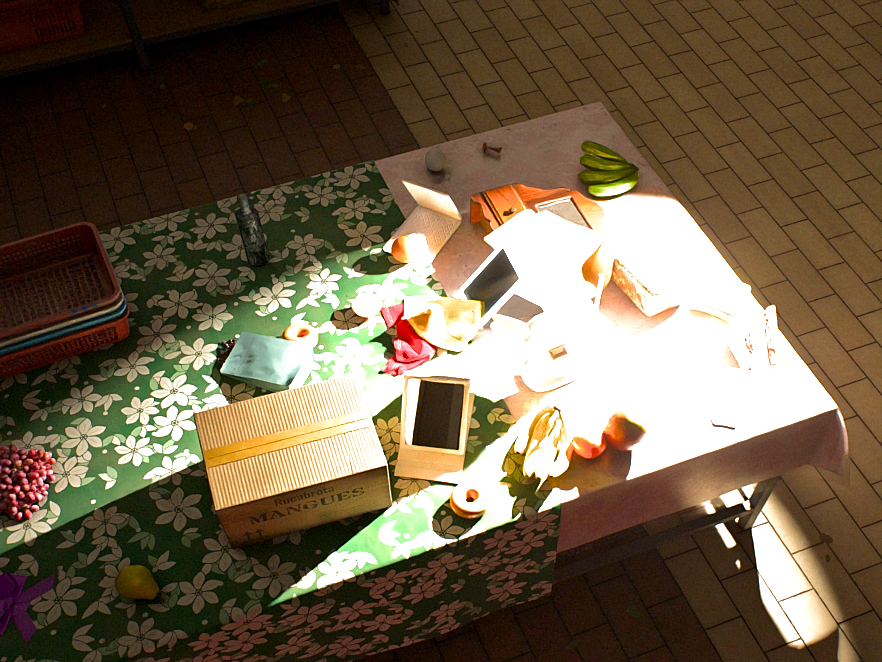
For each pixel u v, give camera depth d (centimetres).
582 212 302.7
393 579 247.2
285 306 288.6
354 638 267.2
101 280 283.2
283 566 242.1
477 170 319.9
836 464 287.3
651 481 260.7
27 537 247.6
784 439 269.9
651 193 312.8
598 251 293.1
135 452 261.2
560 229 292.4
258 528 239.4
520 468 256.7
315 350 279.3
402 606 259.8
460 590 266.8
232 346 280.0
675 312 285.5
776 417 264.7
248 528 238.0
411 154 324.5
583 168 319.7
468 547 249.4
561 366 266.4
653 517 281.0
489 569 264.2
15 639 232.7
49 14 444.3
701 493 279.2
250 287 292.9
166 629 233.5
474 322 281.7
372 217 308.4
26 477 253.1
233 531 237.2
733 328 273.0
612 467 256.7
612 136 328.1
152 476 257.0
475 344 280.0
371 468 232.8
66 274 288.6
